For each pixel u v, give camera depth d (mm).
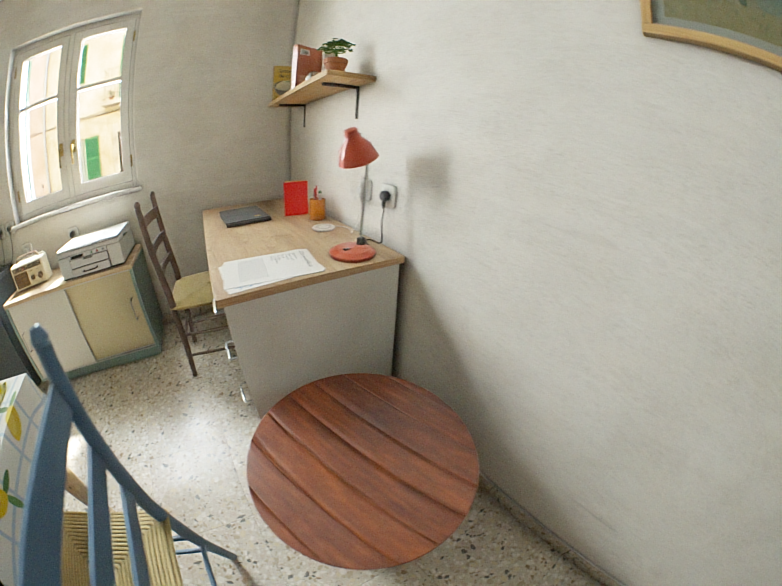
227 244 1020
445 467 626
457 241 806
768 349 207
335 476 586
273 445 638
